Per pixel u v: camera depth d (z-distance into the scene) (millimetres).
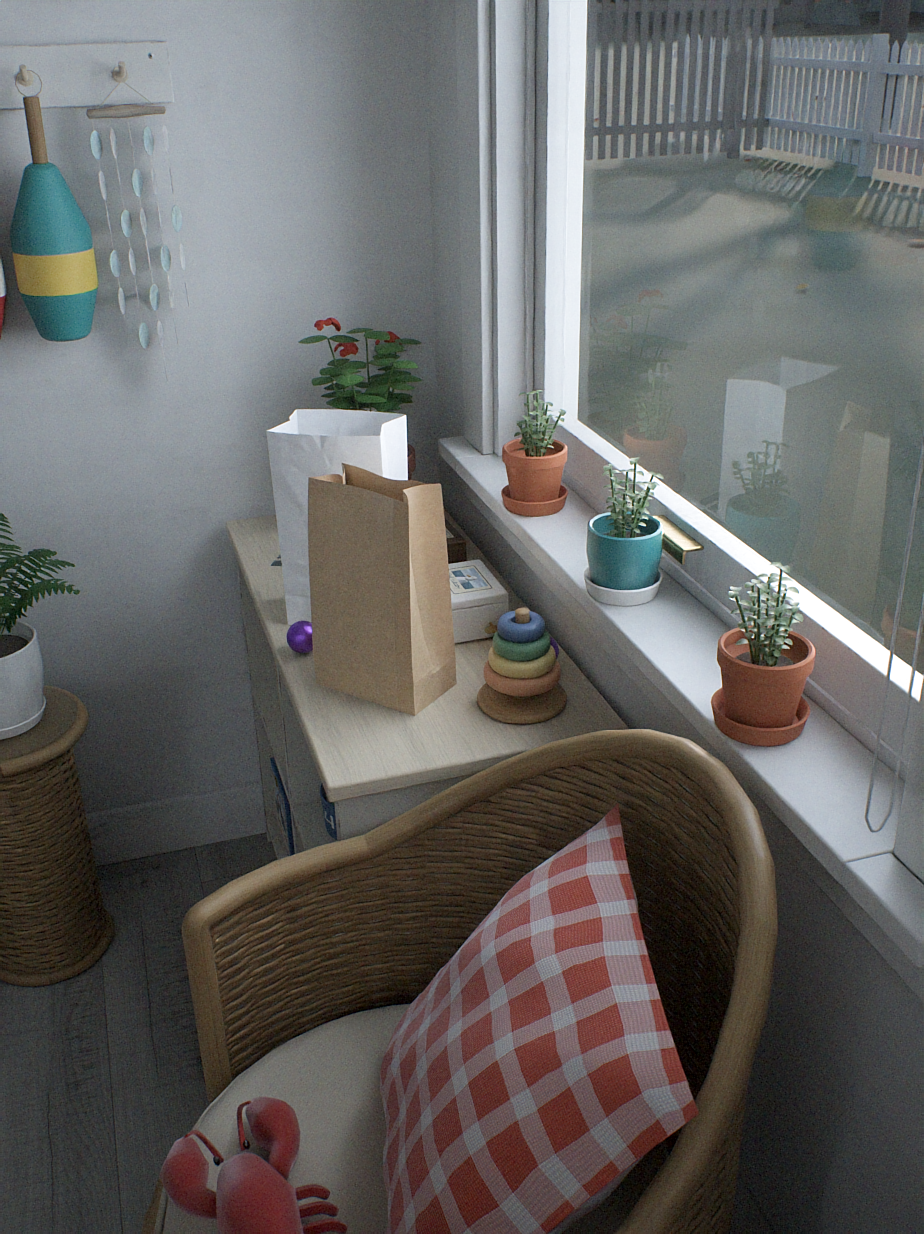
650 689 1349
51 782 1846
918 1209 1024
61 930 1943
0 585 1977
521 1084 933
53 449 1912
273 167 1835
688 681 1194
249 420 1987
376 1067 1241
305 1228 1041
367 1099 1203
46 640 2040
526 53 1564
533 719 1429
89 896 1981
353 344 1913
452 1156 945
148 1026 1882
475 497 1877
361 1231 1074
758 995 901
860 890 924
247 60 1764
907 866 934
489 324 1726
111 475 1957
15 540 1954
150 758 2192
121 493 1974
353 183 1880
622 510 1342
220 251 1863
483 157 1625
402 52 1822
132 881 2197
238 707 2203
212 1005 1236
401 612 1407
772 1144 1271
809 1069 1169
